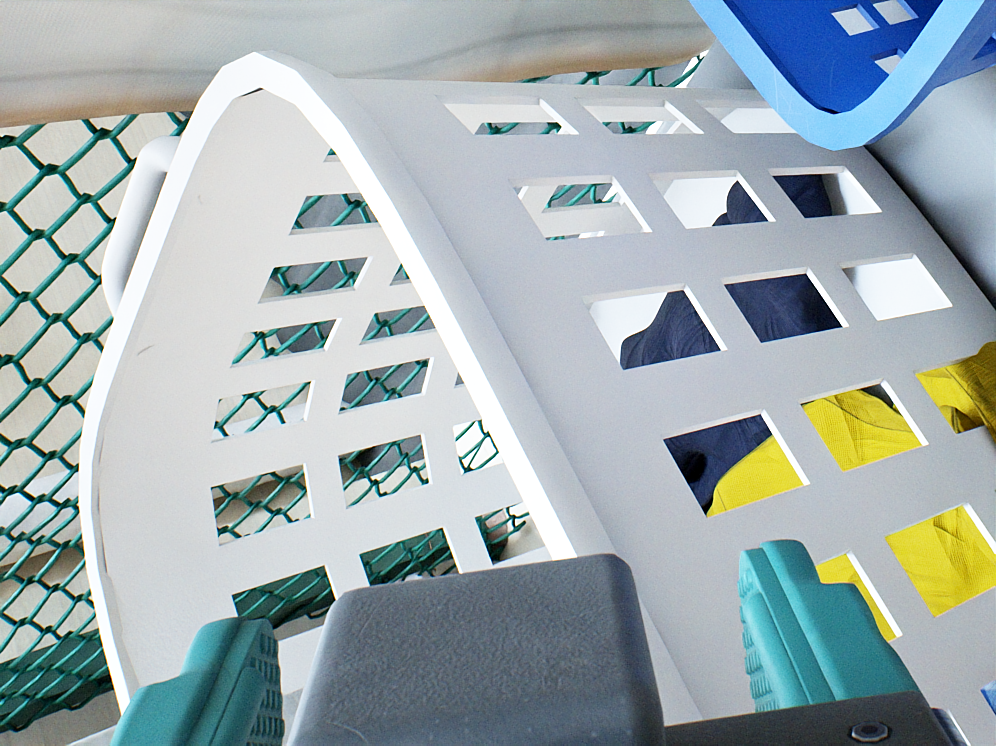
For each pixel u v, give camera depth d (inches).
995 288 24.91
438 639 5.58
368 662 5.44
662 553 17.42
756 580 9.12
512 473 17.28
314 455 31.07
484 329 18.01
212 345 28.02
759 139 25.12
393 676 5.30
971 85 24.93
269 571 30.06
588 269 20.28
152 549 29.23
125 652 28.29
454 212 19.84
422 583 6.14
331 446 31.25
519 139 21.90
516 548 58.00
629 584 6.01
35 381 34.05
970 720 18.05
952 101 25.27
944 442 21.51
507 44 32.29
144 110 28.26
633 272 20.70
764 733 6.40
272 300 27.82
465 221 19.80
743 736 6.40
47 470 87.89
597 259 20.53
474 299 18.33
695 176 23.36
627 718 4.99
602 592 5.87
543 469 16.95
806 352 21.36
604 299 20.13
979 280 25.15
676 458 28.99
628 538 17.31
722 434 28.47
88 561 28.97
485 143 21.43
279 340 100.36
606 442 18.18
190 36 26.51
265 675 9.10
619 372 19.15
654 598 16.90
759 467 27.55
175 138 25.16
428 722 4.96
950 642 18.79
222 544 29.93
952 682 18.33
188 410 29.08
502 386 17.51
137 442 28.84
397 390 45.54
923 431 21.45
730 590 17.55
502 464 33.14
